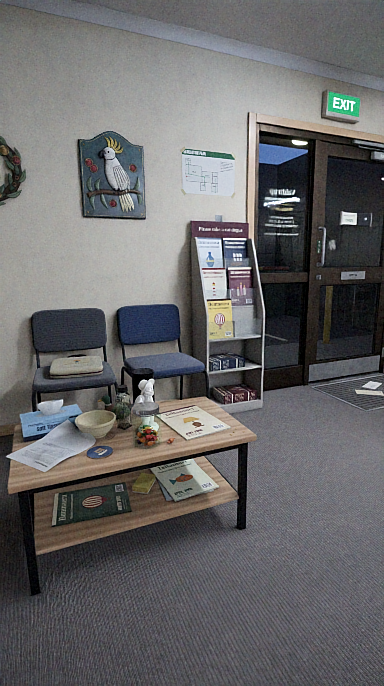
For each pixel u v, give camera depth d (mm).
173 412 1714
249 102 2744
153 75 2451
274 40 2564
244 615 1197
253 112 2751
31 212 2324
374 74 3033
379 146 3256
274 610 1213
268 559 1427
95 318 2499
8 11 2085
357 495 1816
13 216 2289
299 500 1783
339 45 2624
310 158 3093
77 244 2464
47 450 1365
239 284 2823
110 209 2489
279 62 2767
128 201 2521
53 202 2362
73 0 2142
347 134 3109
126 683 1000
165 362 2450
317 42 2588
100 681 1005
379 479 1948
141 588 1302
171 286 2775
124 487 1625
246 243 2893
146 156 2531
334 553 1452
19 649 1091
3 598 1263
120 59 2356
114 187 2461
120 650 1089
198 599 1257
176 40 2459
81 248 2479
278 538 1536
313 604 1233
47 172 2317
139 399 1479
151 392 1491
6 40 2107
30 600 1255
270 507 1734
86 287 2538
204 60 2560
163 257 2710
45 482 1194
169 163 2600
